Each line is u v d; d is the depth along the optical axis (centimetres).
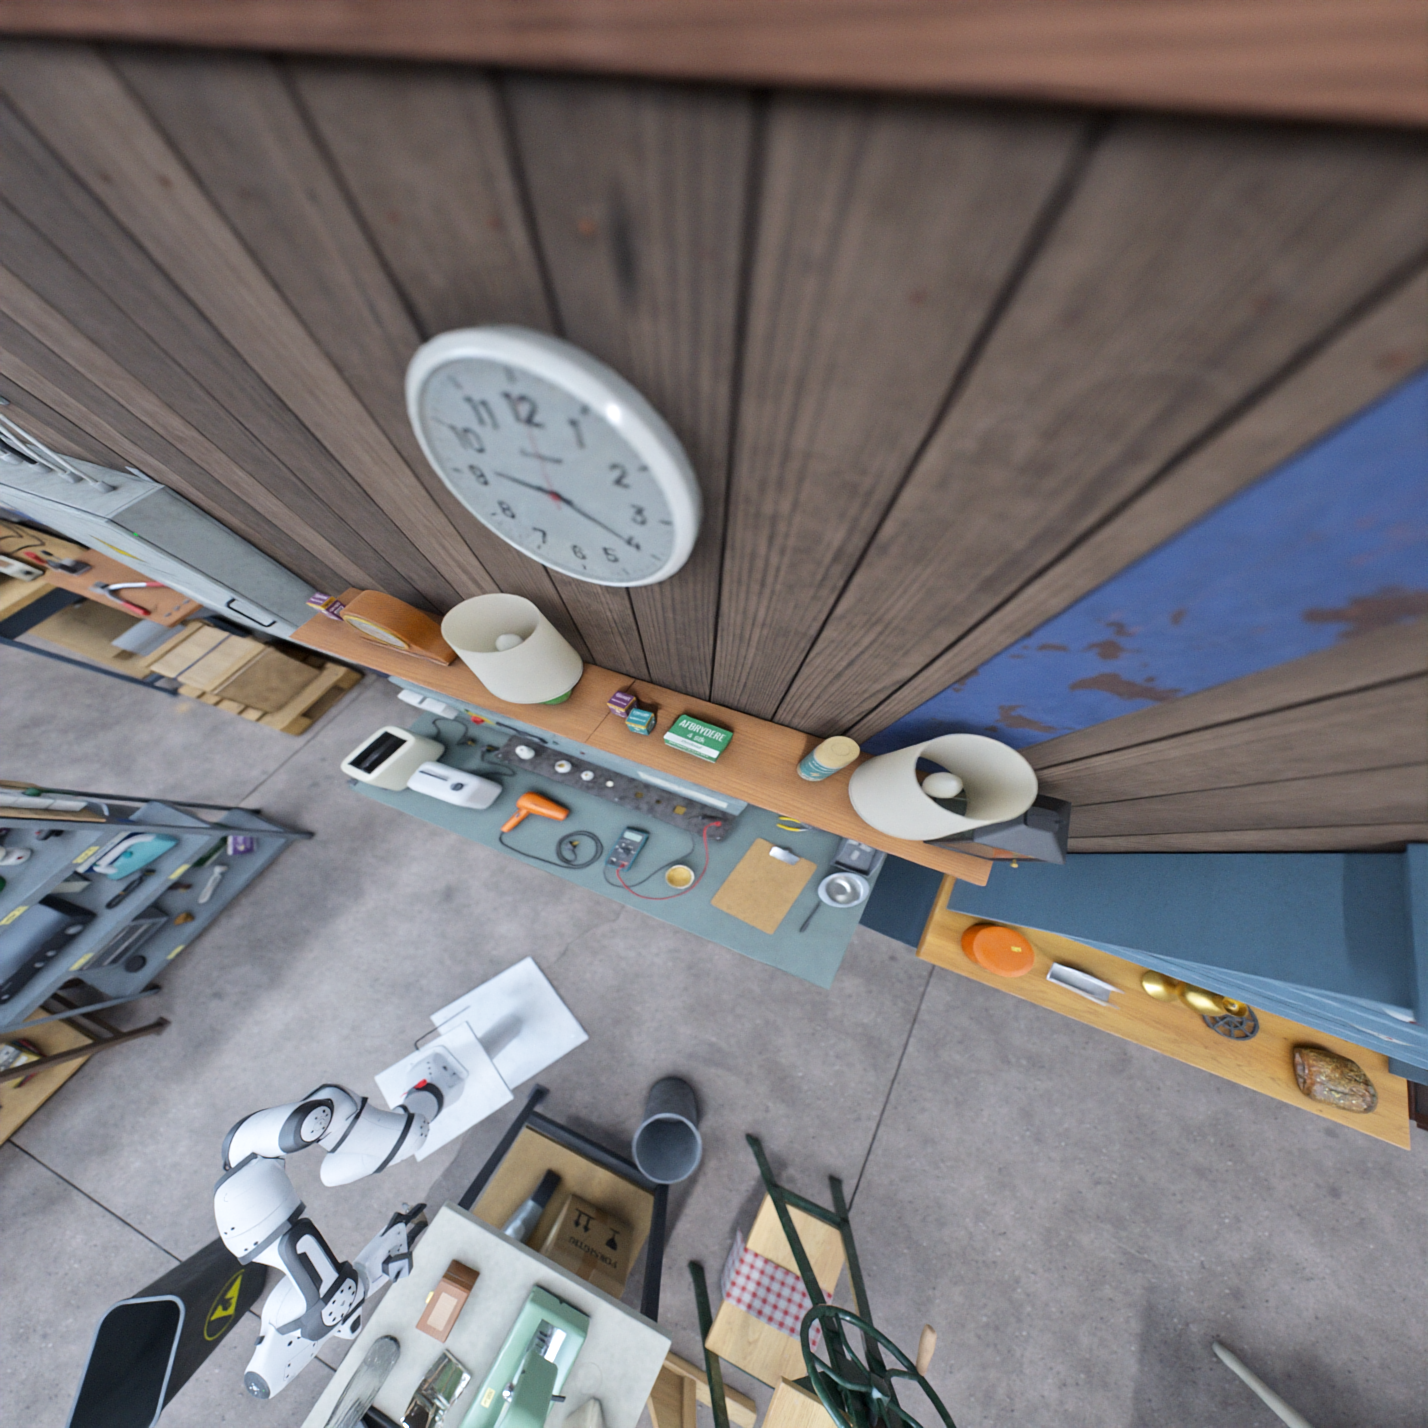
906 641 56.1
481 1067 153.1
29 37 29.4
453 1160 184.4
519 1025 201.4
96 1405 136.5
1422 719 39.5
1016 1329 160.8
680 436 39.9
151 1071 198.9
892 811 68.0
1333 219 18.7
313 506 82.4
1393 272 19.4
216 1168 183.9
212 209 35.9
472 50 21.5
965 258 23.5
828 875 149.6
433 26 21.2
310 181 31.4
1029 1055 196.4
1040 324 24.9
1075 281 22.9
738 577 56.2
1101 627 42.4
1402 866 58.3
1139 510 32.0
